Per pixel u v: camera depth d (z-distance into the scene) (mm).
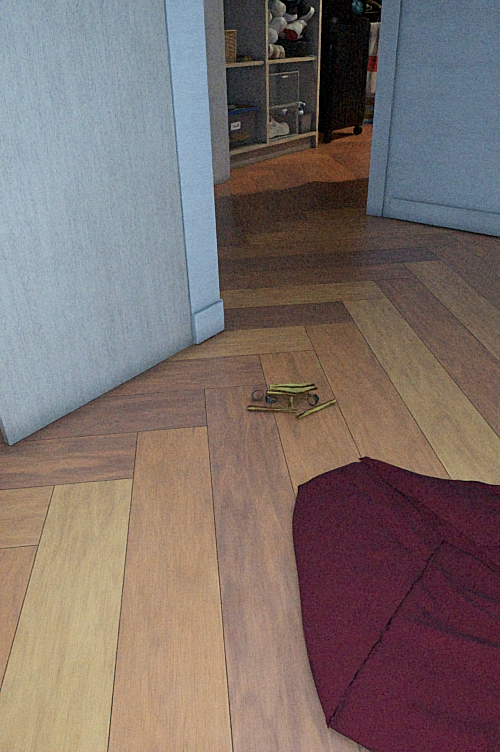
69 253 1031
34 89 887
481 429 1061
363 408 1131
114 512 903
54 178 962
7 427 1041
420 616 701
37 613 746
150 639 710
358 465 958
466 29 1822
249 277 1753
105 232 1079
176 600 758
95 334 1137
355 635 682
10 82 855
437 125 2006
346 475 933
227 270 1810
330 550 795
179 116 1131
